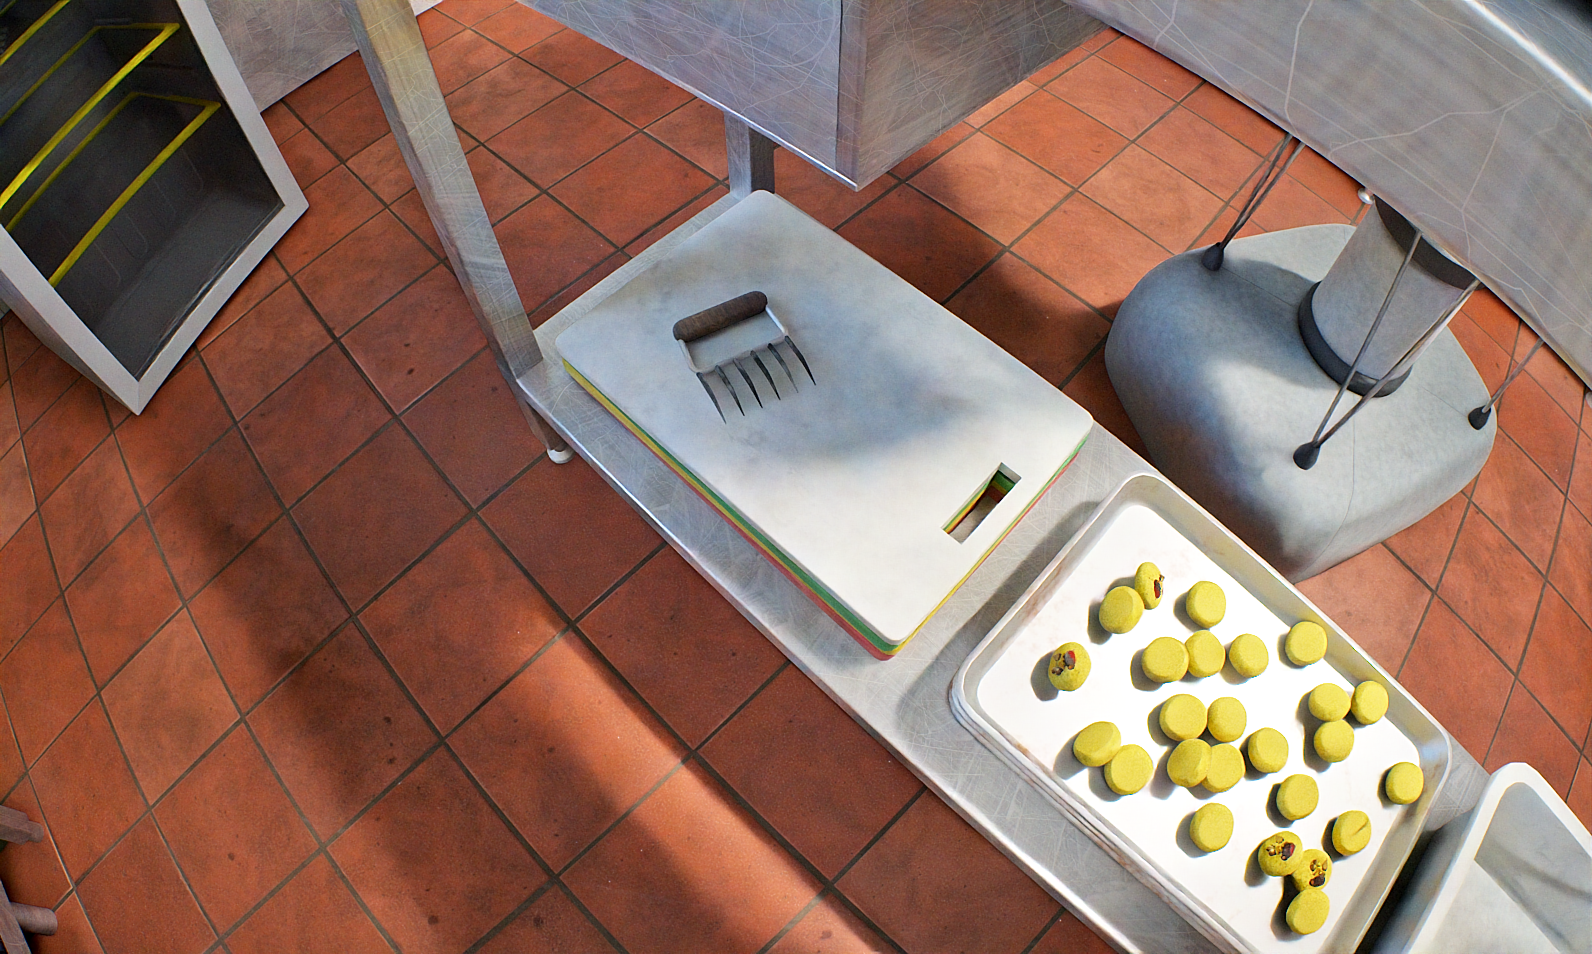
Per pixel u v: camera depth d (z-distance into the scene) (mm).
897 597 685
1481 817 505
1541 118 70
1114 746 611
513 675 921
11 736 846
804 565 701
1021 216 1246
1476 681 868
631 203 1269
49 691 884
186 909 763
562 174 1307
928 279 1183
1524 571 939
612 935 785
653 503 796
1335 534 823
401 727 889
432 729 890
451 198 643
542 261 1215
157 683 902
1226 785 605
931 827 835
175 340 1114
